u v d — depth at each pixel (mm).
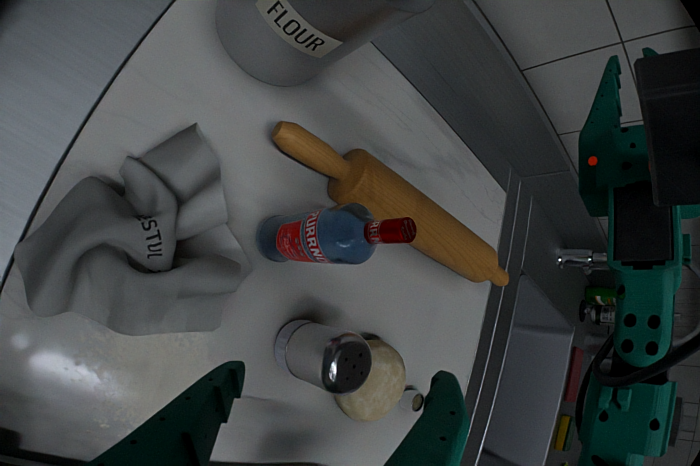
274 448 312
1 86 185
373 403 334
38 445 191
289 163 336
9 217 192
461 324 509
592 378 124
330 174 329
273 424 314
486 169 573
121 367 236
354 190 325
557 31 382
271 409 313
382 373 338
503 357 595
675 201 88
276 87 329
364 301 390
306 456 334
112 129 238
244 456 293
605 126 162
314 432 342
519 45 427
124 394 236
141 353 246
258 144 316
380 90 419
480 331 546
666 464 1008
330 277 362
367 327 391
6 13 181
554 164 586
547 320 864
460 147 524
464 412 86
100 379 225
